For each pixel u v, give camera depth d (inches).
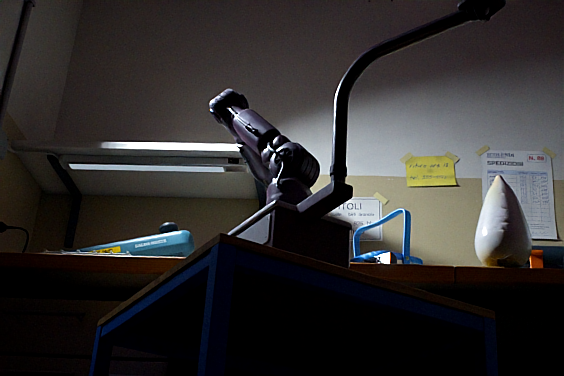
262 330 62.39
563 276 67.13
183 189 99.23
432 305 54.64
